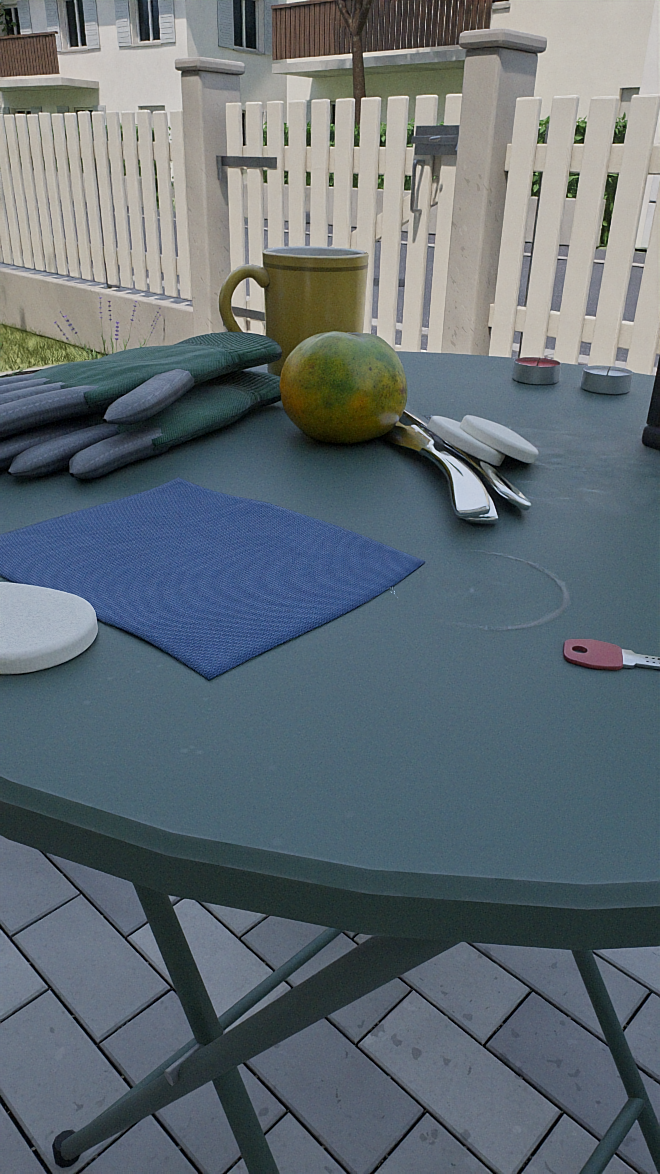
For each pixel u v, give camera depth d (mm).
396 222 2805
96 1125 691
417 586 348
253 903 216
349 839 216
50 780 234
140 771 238
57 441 459
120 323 4001
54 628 293
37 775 236
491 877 206
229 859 213
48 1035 932
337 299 628
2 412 450
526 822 224
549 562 373
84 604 309
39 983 989
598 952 1049
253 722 261
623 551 386
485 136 2404
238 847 213
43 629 292
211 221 3355
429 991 992
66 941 1043
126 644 301
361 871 208
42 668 283
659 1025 961
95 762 242
